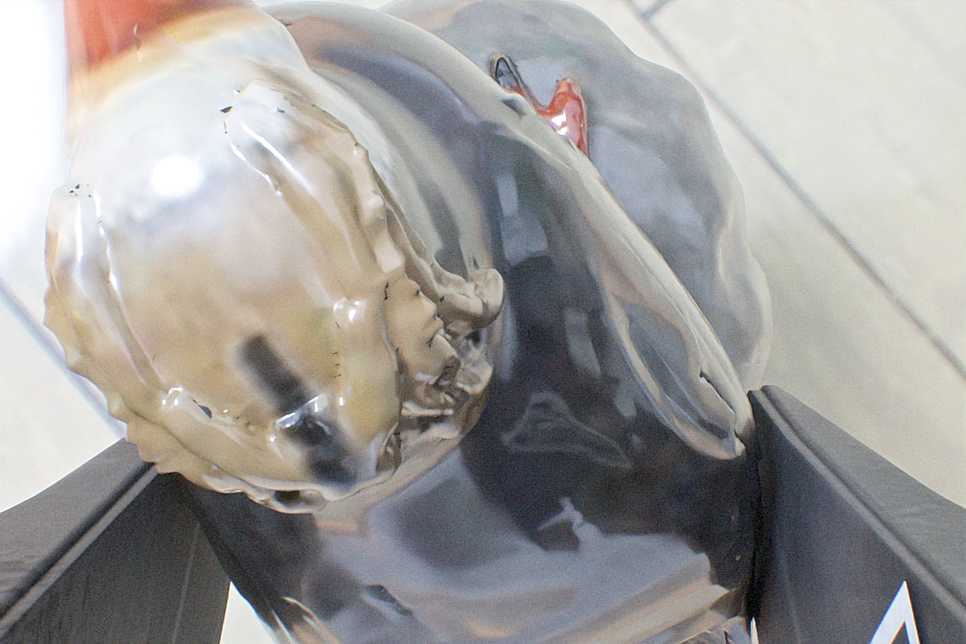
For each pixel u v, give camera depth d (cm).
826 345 24.8
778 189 24.9
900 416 24.7
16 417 24.9
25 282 25.0
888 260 24.8
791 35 25.0
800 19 25.0
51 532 9.9
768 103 25.0
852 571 10.7
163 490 11.6
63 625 9.4
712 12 25.0
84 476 11.2
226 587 14.2
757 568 13.9
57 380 24.9
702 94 25.0
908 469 24.7
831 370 24.8
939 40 25.0
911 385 24.7
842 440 12.2
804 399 24.8
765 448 13.5
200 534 13.0
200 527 13.0
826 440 12.2
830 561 11.3
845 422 24.7
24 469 24.9
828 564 11.4
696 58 25.0
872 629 10.3
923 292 24.8
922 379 24.7
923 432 24.7
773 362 24.8
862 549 10.4
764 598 13.7
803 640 12.3
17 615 8.6
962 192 24.9
